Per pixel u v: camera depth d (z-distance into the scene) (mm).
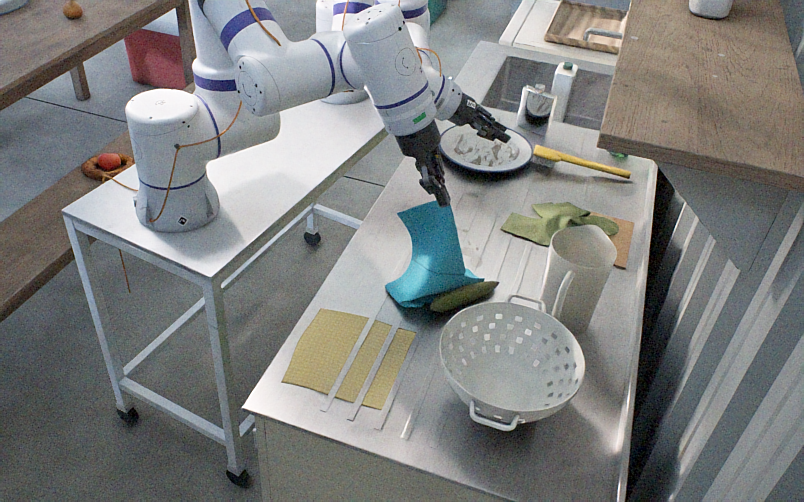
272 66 1117
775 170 701
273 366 1254
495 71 2254
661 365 1332
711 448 892
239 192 1803
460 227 1603
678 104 800
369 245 1534
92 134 3541
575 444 1160
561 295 1224
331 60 1173
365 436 1150
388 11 1086
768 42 961
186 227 1660
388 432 1158
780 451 715
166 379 2364
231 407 1846
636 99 804
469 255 1526
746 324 949
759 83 856
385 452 1128
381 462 1142
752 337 908
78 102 3785
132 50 3867
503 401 1199
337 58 1176
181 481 2073
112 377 2081
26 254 2131
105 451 2137
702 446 907
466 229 1595
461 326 1238
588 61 2355
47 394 2289
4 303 1973
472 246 1551
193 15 1518
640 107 789
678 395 1119
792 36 1094
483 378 1236
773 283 876
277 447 1223
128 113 1524
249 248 1652
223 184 1827
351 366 1263
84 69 3745
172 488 2054
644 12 1025
